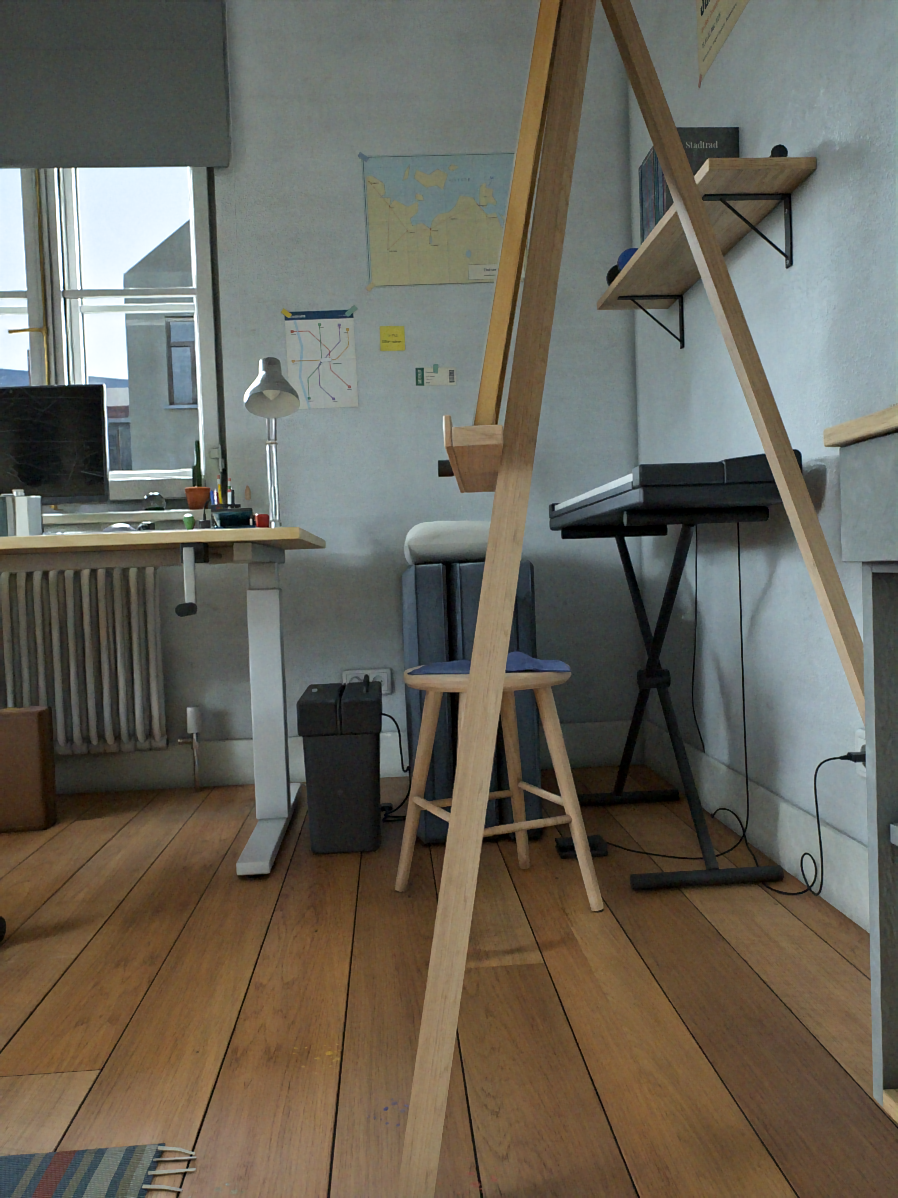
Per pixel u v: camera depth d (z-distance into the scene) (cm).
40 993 146.2
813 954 150.0
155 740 277.2
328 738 211.5
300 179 284.6
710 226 115.2
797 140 175.6
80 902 187.2
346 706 210.7
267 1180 99.0
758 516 180.7
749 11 195.3
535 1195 95.0
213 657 287.5
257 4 282.1
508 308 93.6
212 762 287.1
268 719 229.5
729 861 197.7
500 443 91.1
